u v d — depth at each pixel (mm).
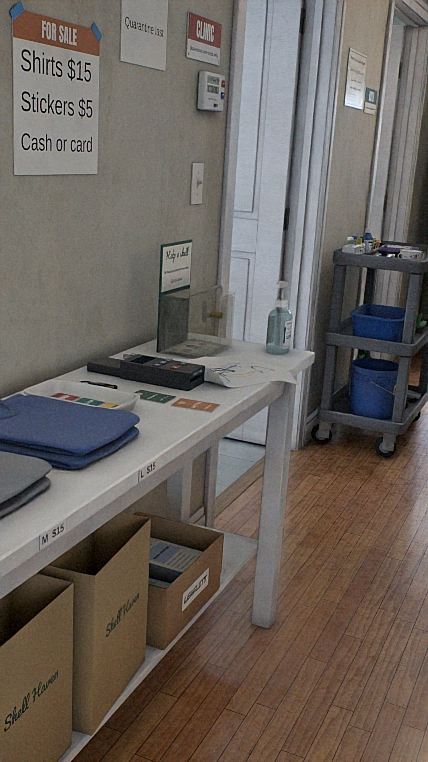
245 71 3372
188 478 2358
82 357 1937
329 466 3563
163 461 1414
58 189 1738
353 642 2292
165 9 2014
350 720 1976
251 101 3391
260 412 3704
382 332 3624
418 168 5235
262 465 3517
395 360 5480
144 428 1515
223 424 1645
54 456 1306
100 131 1847
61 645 1391
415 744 1909
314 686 2093
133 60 1919
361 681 2125
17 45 1540
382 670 2175
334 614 2425
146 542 1649
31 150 1630
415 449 3835
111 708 1594
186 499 2370
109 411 1477
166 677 2092
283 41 3278
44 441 1314
